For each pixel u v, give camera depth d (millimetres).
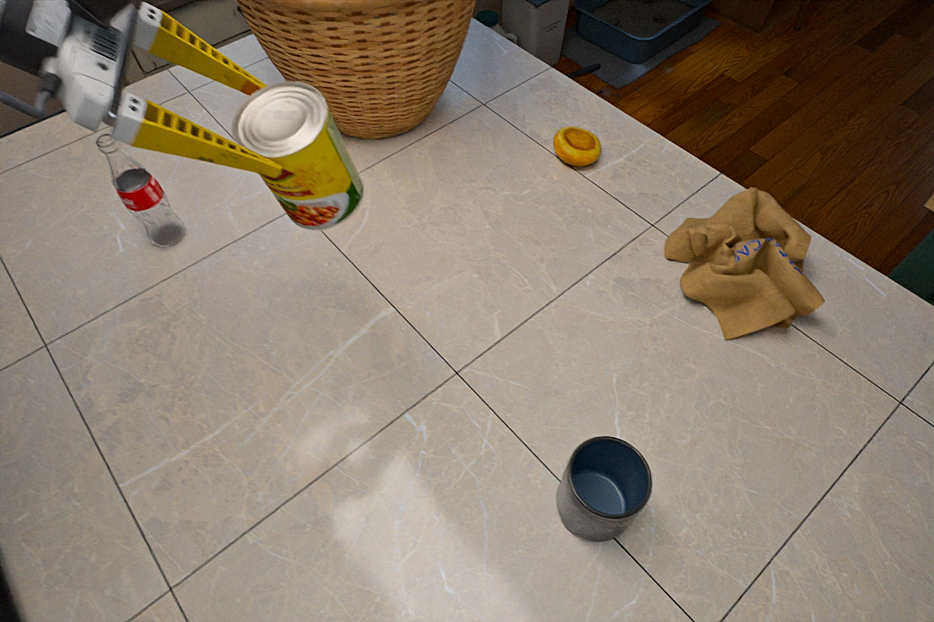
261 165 428
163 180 905
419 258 813
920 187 1994
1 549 599
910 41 2486
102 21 335
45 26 340
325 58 751
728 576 579
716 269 720
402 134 962
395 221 852
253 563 590
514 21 2243
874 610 561
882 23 2566
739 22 2566
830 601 566
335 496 627
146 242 833
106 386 704
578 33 2500
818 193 1981
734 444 656
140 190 742
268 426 673
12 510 622
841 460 645
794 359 717
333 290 783
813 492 625
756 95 2286
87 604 570
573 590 573
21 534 608
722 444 657
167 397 695
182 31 435
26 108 321
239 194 886
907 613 560
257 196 884
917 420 671
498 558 591
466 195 881
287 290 783
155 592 575
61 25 344
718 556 590
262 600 571
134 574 585
